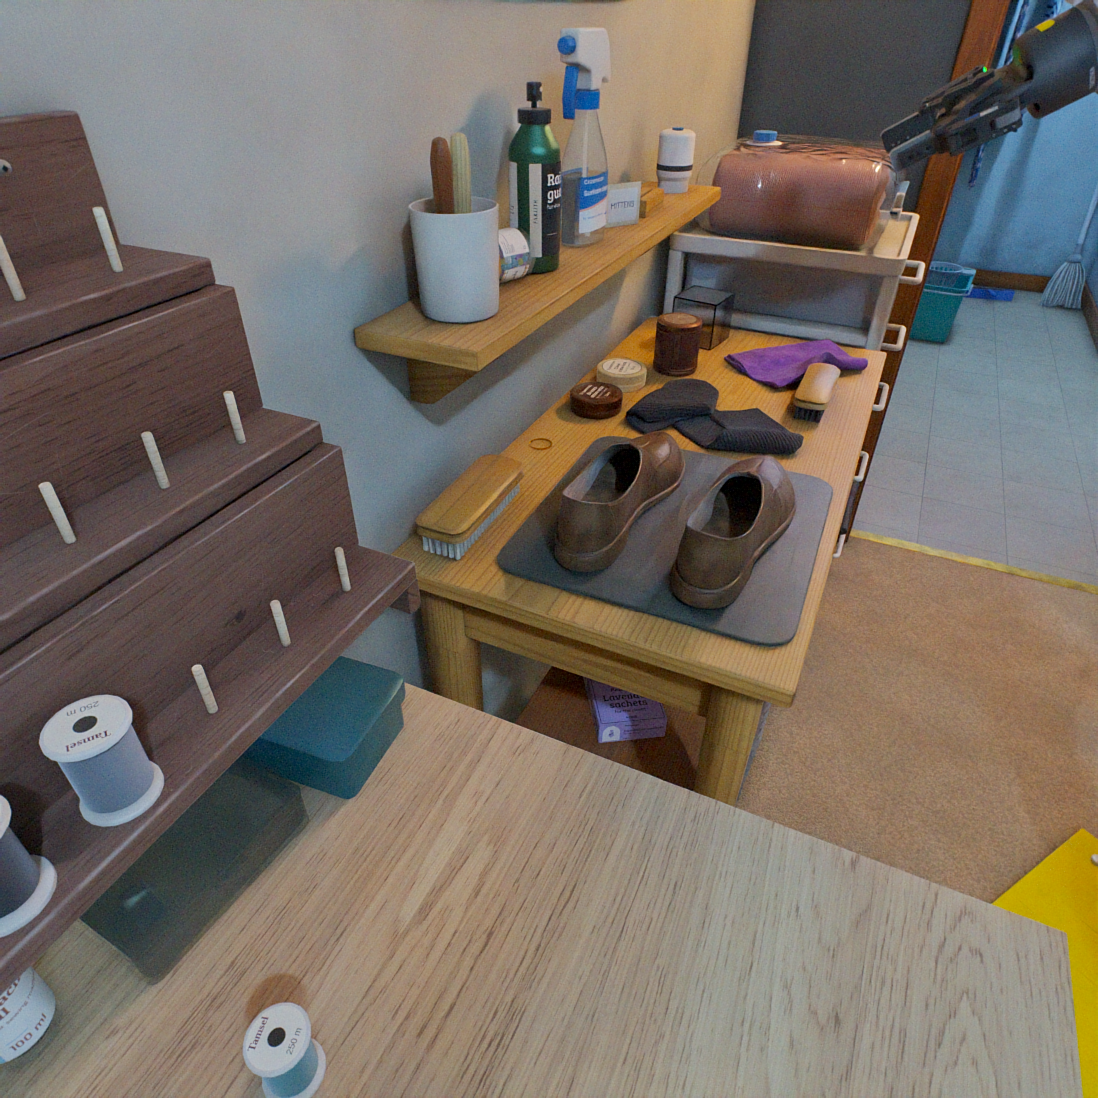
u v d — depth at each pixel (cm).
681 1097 38.7
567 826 51.6
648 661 65.8
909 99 149.6
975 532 213.1
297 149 53.4
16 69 36.3
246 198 50.5
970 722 155.8
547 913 46.6
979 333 346.5
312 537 42.8
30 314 32.1
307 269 57.3
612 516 70.6
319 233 57.5
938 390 293.6
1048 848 132.3
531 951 44.7
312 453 42.4
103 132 40.8
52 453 33.2
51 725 29.4
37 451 32.6
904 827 135.6
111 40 39.9
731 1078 39.4
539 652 77.5
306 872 48.8
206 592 36.5
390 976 43.5
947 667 168.9
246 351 41.9
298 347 58.6
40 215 37.7
